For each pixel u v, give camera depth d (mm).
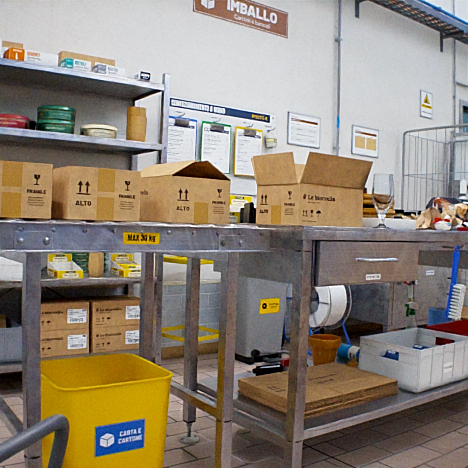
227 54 3624
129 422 1494
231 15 3628
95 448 1439
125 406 1484
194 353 2115
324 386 1932
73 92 3008
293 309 1635
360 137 4395
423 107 4888
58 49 2959
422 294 3914
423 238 1906
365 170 1825
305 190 1698
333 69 4207
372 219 1925
